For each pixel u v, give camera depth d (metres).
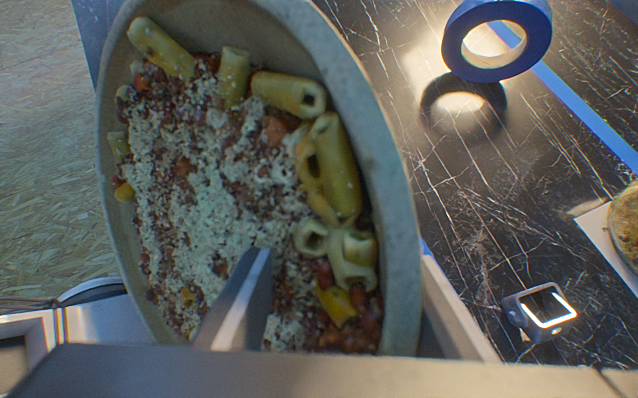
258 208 0.120
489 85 0.509
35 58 1.557
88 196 1.268
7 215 1.253
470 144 0.471
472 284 0.399
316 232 0.105
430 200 0.442
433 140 0.476
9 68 1.538
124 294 0.540
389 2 0.586
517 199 0.437
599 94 0.494
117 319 0.511
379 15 0.575
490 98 0.499
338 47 0.084
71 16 1.654
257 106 0.118
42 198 1.274
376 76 0.525
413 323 0.087
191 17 0.132
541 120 0.481
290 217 0.112
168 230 0.165
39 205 1.263
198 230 0.143
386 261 0.087
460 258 0.411
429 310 0.084
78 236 1.208
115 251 0.207
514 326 0.379
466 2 0.428
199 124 0.129
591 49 0.527
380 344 0.099
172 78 0.138
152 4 0.132
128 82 0.170
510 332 0.377
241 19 0.114
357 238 0.103
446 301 0.086
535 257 0.408
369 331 0.101
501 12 0.410
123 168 0.179
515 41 0.539
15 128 1.406
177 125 0.137
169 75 0.138
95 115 0.182
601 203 0.430
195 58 0.145
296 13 0.088
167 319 0.201
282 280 0.117
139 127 0.163
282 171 0.110
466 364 0.050
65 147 1.358
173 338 0.197
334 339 0.107
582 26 0.545
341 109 0.085
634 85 0.497
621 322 0.376
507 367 0.050
